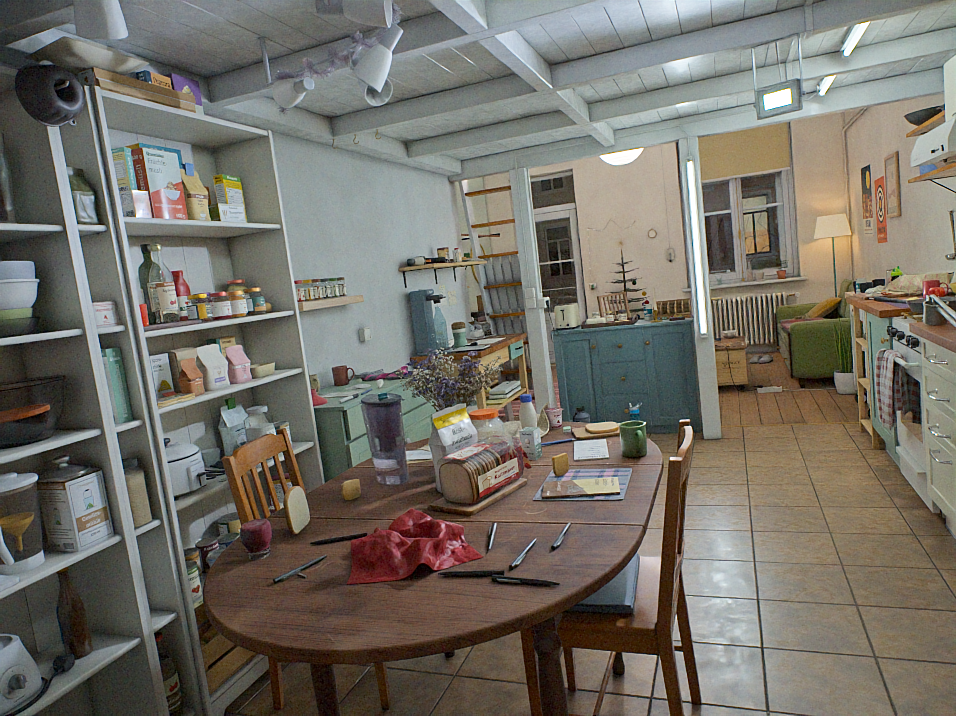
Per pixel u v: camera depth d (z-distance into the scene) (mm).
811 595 2514
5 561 1666
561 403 5267
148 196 2093
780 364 7265
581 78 2955
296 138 3336
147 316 2059
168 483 2053
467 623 1154
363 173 3936
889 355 3233
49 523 1832
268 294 2753
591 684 2143
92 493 1857
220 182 2547
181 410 2488
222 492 2653
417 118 3256
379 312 3996
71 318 1852
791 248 8078
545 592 1231
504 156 4973
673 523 1555
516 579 1279
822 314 7040
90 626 2021
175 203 2225
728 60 3273
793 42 3066
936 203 4523
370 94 2059
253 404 2859
